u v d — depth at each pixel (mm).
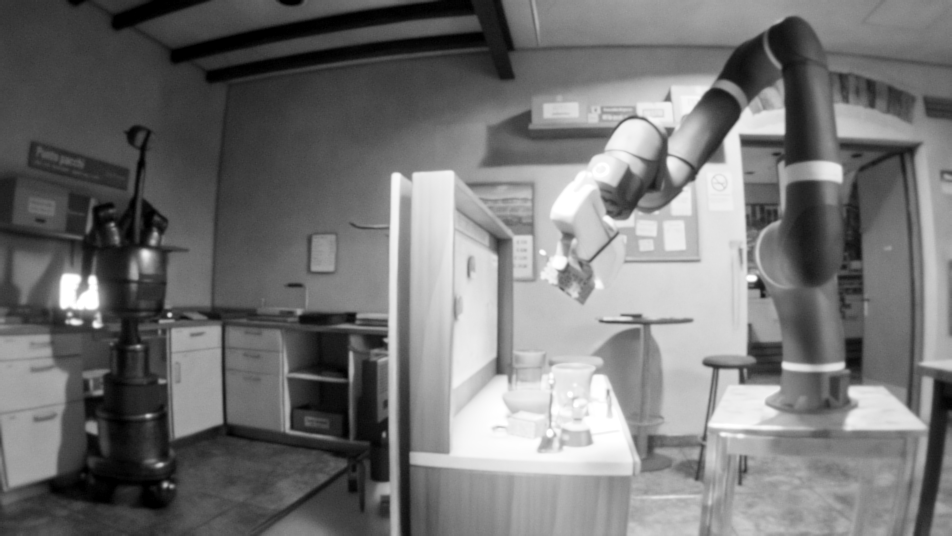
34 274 2544
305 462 3161
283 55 4033
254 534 923
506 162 3948
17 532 1546
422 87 4141
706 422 2802
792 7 2950
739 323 3496
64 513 1848
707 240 3597
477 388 1412
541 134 3788
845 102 3402
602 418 1105
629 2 3193
